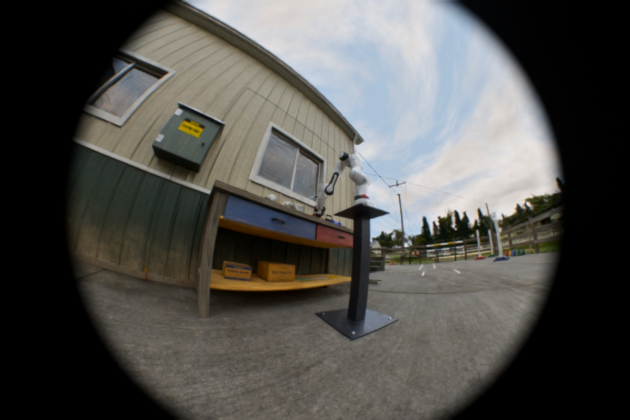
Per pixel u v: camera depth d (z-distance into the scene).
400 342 0.479
